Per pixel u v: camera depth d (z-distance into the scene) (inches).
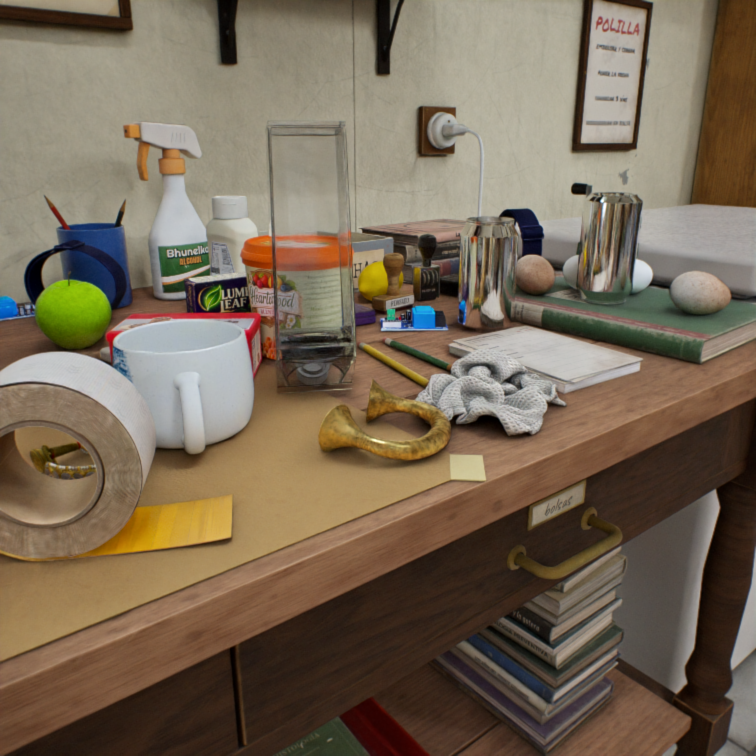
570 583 33.93
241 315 26.41
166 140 35.64
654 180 72.62
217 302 28.85
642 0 62.95
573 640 35.07
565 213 64.78
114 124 38.23
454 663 40.39
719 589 35.87
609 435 21.04
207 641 13.48
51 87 35.88
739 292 39.85
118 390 14.53
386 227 45.01
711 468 30.54
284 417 21.76
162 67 39.05
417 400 21.71
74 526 14.19
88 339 28.48
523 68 56.65
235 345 19.51
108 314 28.87
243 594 13.74
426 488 17.32
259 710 17.13
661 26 66.71
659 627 48.76
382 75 48.32
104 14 36.17
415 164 52.15
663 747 36.84
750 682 54.97
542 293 33.83
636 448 22.31
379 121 49.14
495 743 36.89
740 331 29.21
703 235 47.63
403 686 40.74
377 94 48.46
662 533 47.01
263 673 16.90
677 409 23.42
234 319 25.82
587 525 24.73
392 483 17.57
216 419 19.28
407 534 16.37
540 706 35.67
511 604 23.28
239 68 41.83
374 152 49.54
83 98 36.94
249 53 41.98
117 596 13.23
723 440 30.59
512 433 20.18
